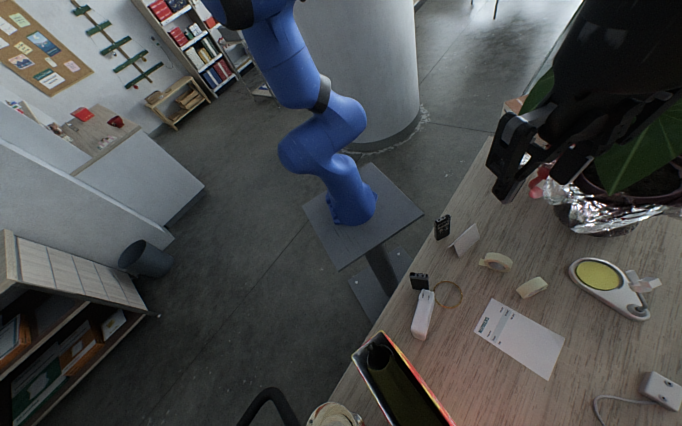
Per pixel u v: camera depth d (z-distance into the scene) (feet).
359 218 2.772
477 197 2.377
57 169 6.480
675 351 1.482
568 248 1.902
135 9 12.274
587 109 0.615
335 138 2.000
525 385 1.565
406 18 5.618
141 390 5.825
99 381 6.334
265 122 11.273
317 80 1.760
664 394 1.368
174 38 12.705
